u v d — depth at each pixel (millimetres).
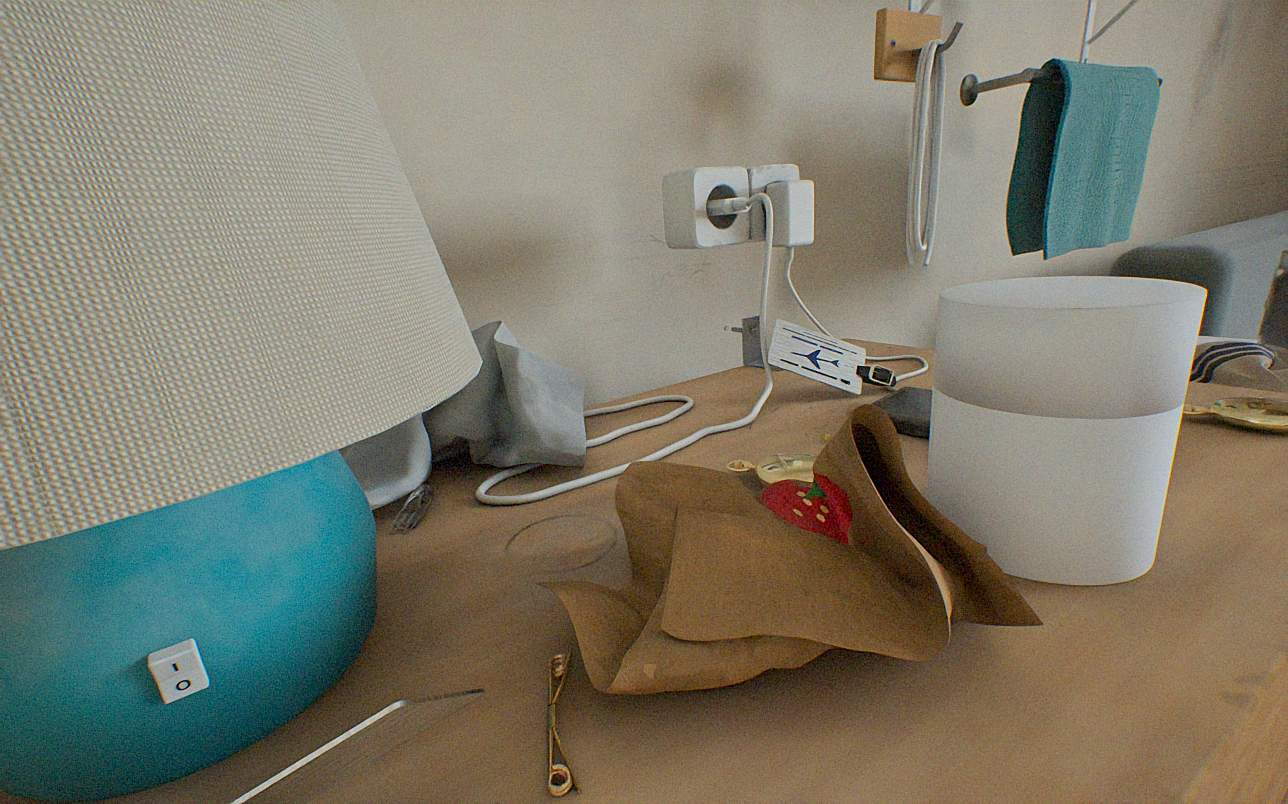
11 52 120
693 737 200
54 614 175
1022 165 826
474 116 580
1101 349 230
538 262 647
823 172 863
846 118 867
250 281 145
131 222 130
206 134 142
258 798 140
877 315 1002
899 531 209
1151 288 243
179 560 187
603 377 723
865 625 207
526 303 648
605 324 710
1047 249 795
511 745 203
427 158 564
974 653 227
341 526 232
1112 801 171
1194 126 1568
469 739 207
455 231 592
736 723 204
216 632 191
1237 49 1605
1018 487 258
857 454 222
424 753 203
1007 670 218
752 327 668
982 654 226
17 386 118
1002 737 192
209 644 190
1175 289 238
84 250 125
